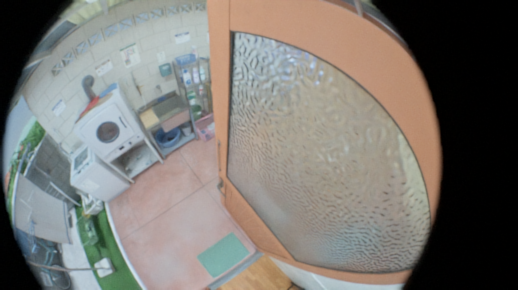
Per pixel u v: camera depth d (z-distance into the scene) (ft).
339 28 0.173
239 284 4.055
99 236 4.688
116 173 5.278
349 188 0.560
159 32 3.300
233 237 5.141
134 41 2.988
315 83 0.477
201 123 8.455
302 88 0.560
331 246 0.868
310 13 0.211
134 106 5.291
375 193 0.384
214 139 7.765
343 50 0.236
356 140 0.426
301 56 0.440
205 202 5.964
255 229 3.204
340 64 0.292
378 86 0.192
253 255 4.711
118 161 6.247
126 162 6.386
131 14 1.873
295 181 1.023
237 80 0.952
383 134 0.271
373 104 0.265
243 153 1.595
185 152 7.338
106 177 4.613
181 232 5.255
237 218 4.665
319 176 0.763
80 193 5.132
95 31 1.440
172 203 5.917
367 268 0.404
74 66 1.814
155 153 6.049
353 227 0.582
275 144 1.021
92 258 3.834
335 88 0.400
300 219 1.204
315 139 0.666
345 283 0.859
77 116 2.687
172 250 4.817
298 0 0.187
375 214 0.392
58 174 3.556
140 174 6.663
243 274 4.299
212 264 4.546
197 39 4.517
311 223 1.055
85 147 3.977
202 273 4.338
